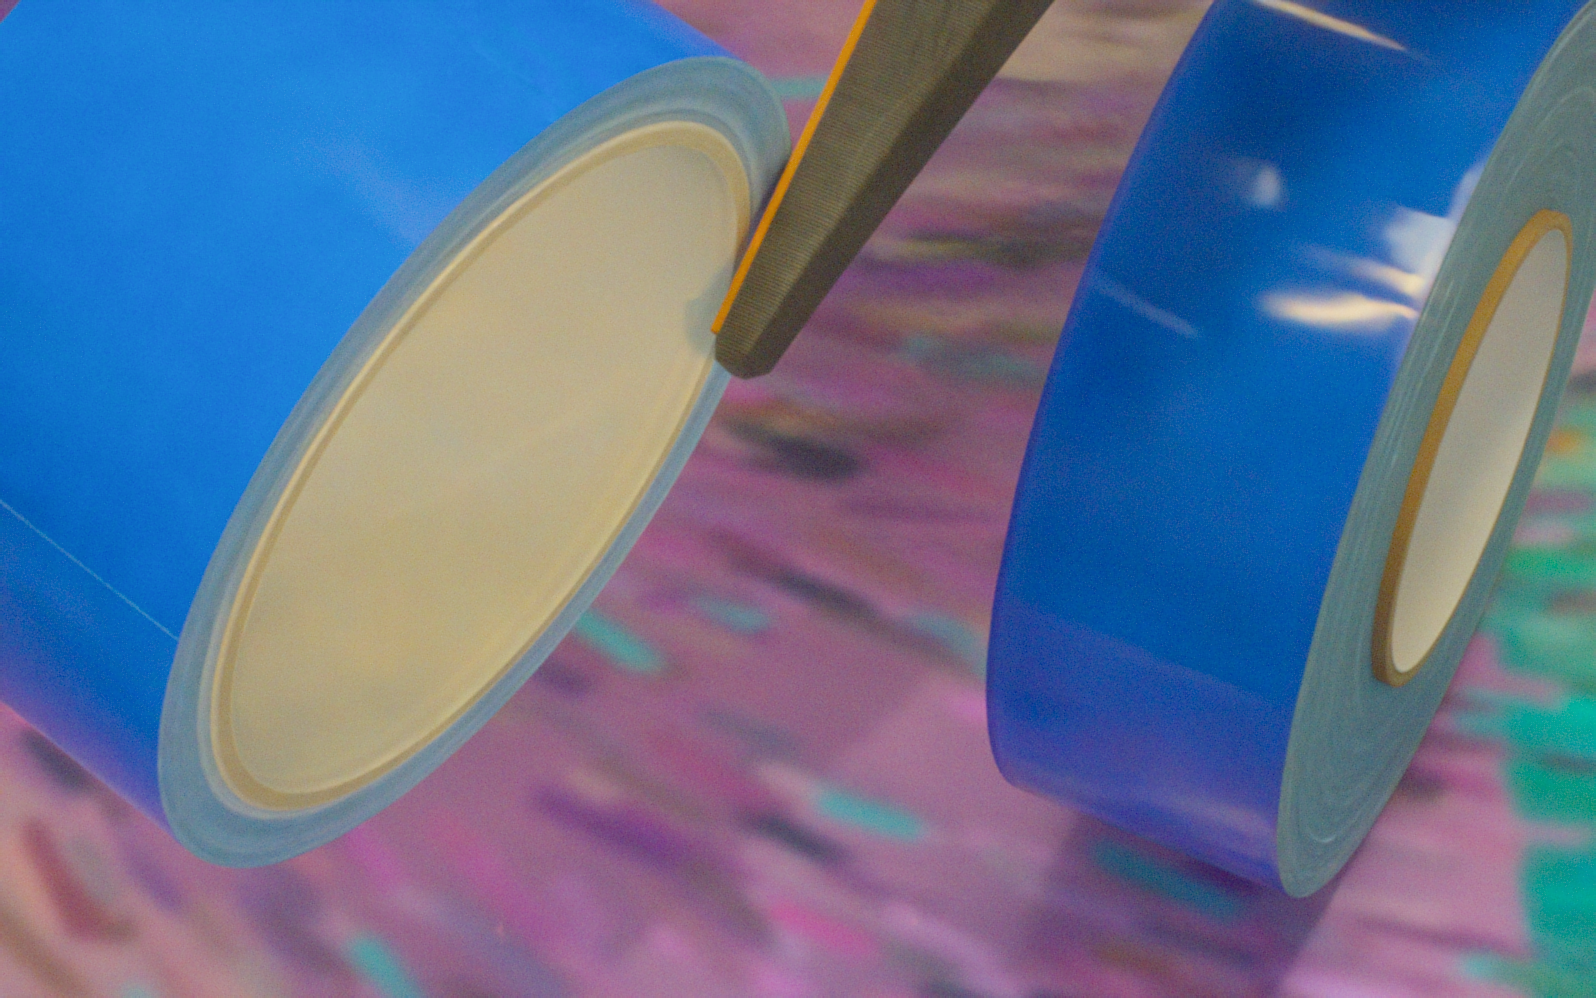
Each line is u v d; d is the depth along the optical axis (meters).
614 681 0.633
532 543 0.460
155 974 0.597
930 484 0.658
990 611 0.642
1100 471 0.525
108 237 0.383
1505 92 0.526
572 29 0.398
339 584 0.458
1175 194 0.524
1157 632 0.530
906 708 0.629
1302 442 0.516
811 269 0.435
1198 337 0.520
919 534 0.652
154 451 0.381
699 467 0.661
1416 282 0.514
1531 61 0.530
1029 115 0.713
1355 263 0.516
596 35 0.399
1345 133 0.523
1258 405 0.517
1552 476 0.659
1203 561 0.523
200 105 0.386
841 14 0.730
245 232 0.381
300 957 0.599
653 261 0.450
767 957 0.599
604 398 0.459
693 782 0.620
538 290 0.460
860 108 0.435
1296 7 0.536
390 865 0.610
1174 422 0.521
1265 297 0.518
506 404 0.463
